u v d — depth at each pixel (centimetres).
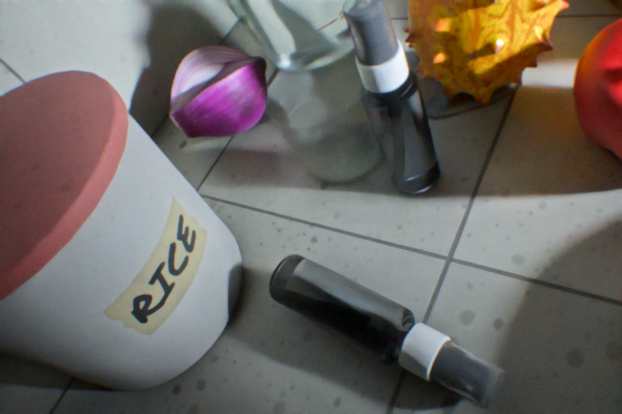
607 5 31.8
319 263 29.0
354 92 36.2
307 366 25.7
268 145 36.5
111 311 21.8
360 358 24.9
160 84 42.2
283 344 26.9
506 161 28.1
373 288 26.8
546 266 24.0
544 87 30.0
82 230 19.1
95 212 19.4
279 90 39.7
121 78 38.9
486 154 28.9
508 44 24.6
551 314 22.7
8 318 19.3
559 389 20.9
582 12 32.3
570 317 22.3
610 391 20.2
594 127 22.5
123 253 21.1
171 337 25.4
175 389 27.9
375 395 23.6
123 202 20.6
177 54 43.0
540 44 24.7
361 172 31.7
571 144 27.2
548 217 25.3
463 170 28.9
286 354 26.5
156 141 42.2
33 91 24.4
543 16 24.3
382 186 30.4
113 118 20.7
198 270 25.7
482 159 28.8
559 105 28.9
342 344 25.7
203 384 27.4
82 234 19.2
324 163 33.4
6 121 23.6
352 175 31.8
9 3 31.2
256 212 33.2
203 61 36.3
